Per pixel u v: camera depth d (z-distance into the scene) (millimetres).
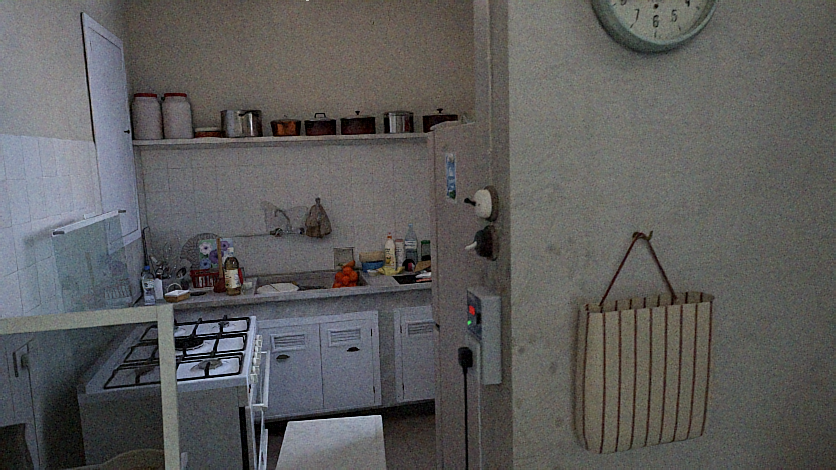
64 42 2569
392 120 3922
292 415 3645
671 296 1254
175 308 3391
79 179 2631
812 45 1267
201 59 3846
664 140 1215
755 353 1333
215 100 3896
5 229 1902
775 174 1286
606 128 1182
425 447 3491
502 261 1217
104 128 3030
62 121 2486
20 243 2004
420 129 4228
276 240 4090
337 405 3702
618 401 1172
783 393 1365
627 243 1225
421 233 4318
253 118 3702
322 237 4159
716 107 1233
